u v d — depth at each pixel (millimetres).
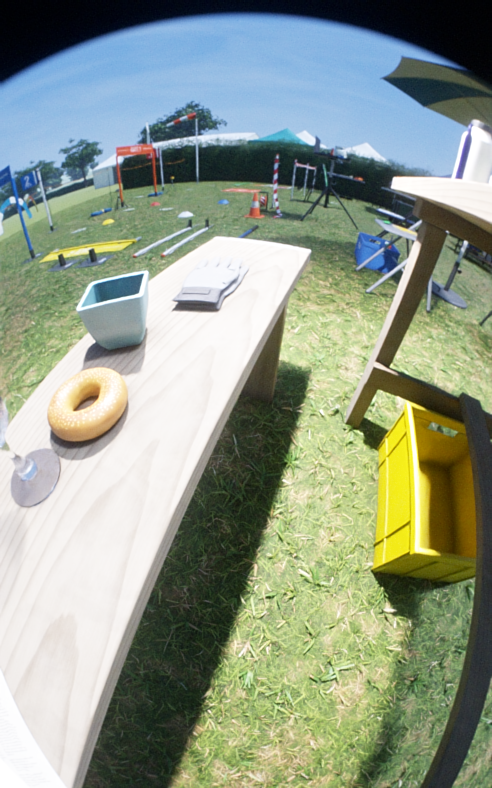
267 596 634
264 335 404
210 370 343
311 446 840
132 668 529
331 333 1143
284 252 592
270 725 477
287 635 589
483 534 410
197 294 407
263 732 467
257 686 516
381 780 366
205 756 426
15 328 1211
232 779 384
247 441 839
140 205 3323
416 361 1105
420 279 425
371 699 501
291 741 454
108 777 358
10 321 1268
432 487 781
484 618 334
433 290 1619
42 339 1110
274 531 712
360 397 771
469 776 298
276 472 793
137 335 343
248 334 385
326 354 1062
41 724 141
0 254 2804
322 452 832
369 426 891
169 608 609
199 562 667
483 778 272
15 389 944
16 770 99
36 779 101
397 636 579
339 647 573
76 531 238
